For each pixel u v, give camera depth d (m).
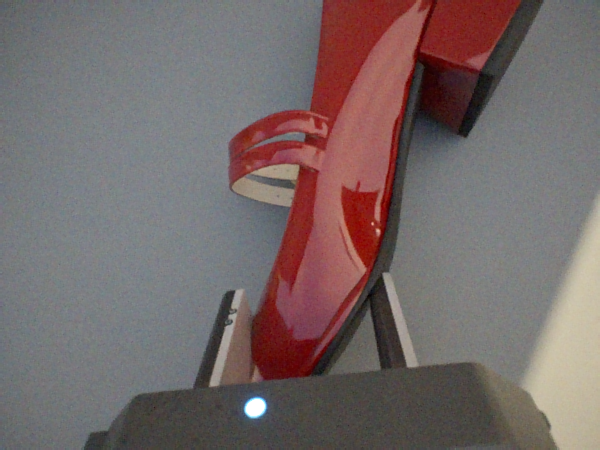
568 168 0.234
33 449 0.258
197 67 0.272
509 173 0.238
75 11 0.289
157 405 0.115
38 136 0.282
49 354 0.263
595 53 0.239
